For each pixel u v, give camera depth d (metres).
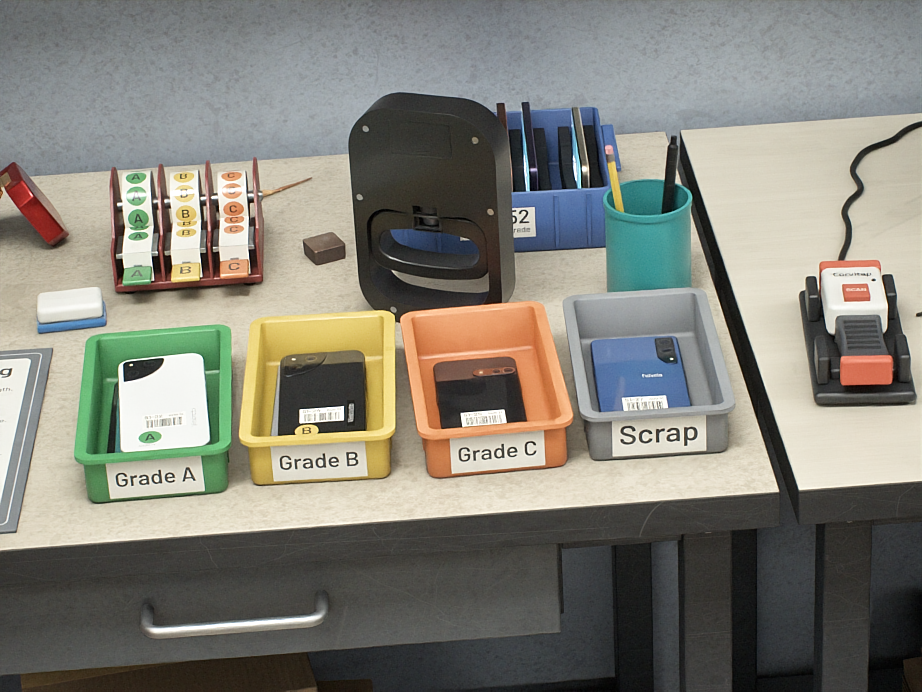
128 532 2.027
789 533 2.911
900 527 2.916
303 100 2.628
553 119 2.557
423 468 2.089
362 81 2.622
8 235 2.509
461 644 2.957
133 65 2.600
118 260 2.399
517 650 2.965
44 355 2.284
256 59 2.604
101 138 2.635
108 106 2.619
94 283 2.409
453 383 2.185
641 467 2.073
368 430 2.140
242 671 2.456
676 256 2.282
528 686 2.990
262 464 2.067
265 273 2.409
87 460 2.039
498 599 2.100
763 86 2.651
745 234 2.429
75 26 2.576
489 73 2.626
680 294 2.236
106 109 2.620
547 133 2.564
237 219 2.412
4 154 2.637
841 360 2.115
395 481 2.074
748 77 2.645
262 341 2.230
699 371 2.198
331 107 2.634
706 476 2.056
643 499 2.031
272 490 2.071
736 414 2.139
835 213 2.458
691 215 2.472
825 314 2.206
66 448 2.146
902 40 2.636
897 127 2.624
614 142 2.477
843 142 2.599
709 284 2.344
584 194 2.391
